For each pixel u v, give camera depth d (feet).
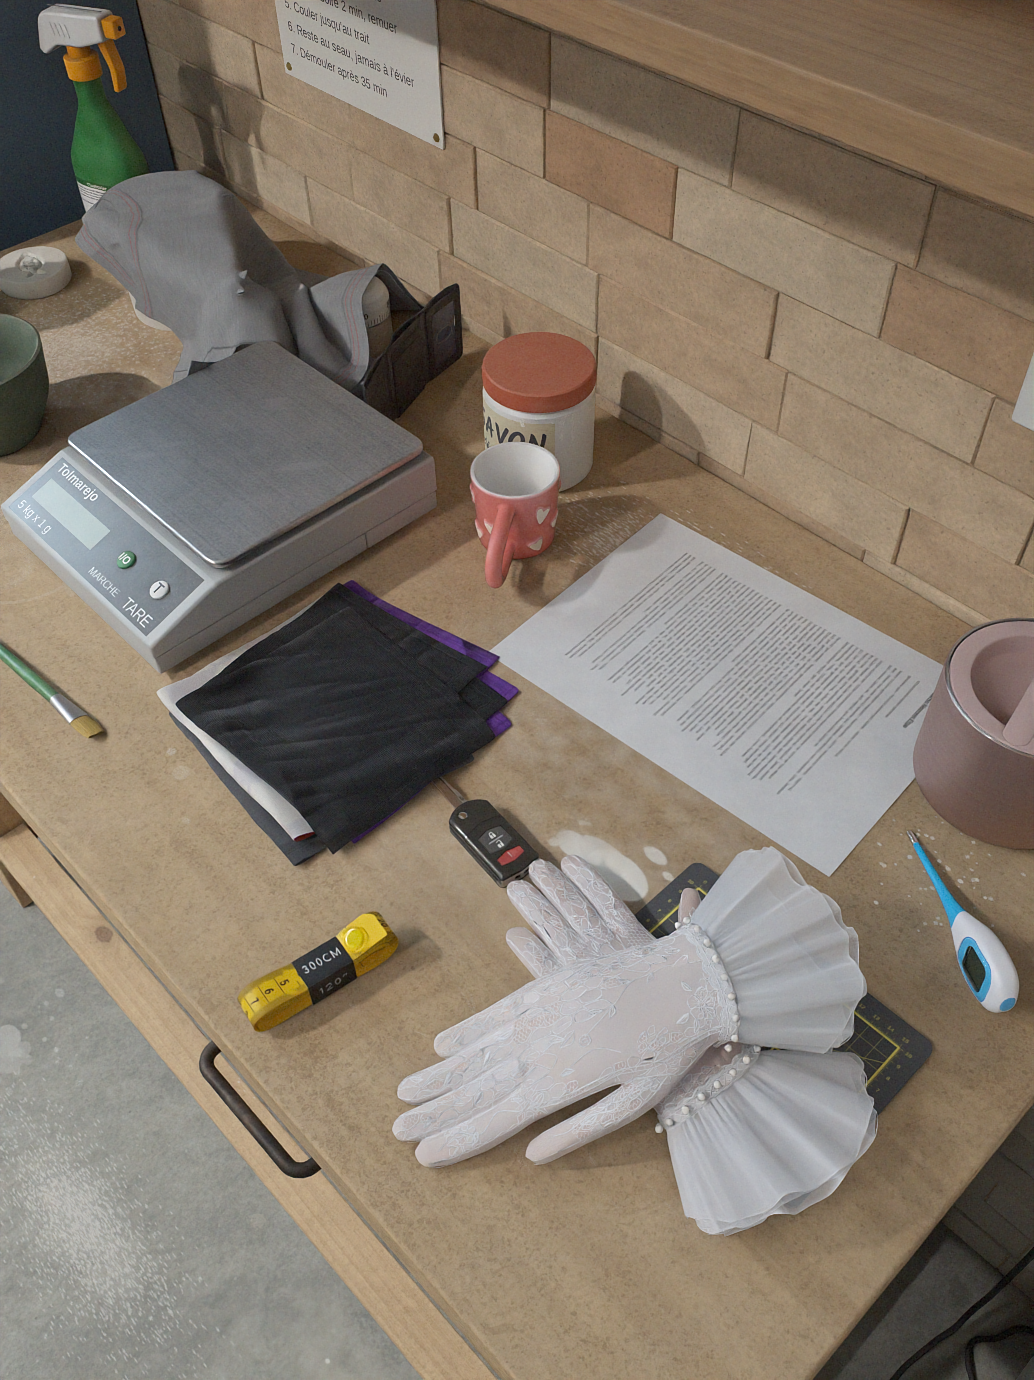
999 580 2.943
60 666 3.018
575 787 2.754
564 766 2.793
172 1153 5.084
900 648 3.013
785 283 2.933
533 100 3.215
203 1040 4.844
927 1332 4.603
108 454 3.190
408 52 3.452
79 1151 5.095
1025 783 2.442
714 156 2.890
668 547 3.264
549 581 3.190
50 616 3.131
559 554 3.256
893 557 3.149
